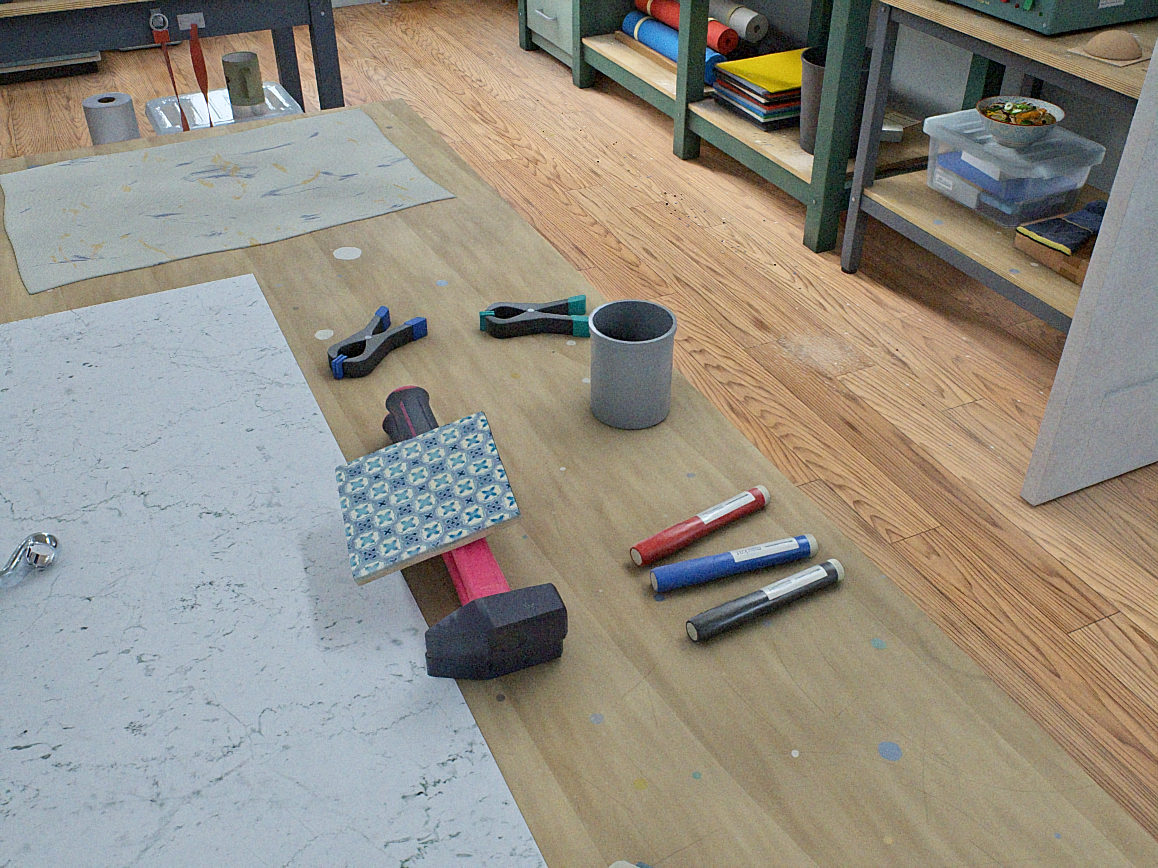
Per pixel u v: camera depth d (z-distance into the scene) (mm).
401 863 654
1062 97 3024
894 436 2459
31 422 1023
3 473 961
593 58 4212
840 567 839
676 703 752
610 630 808
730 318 2888
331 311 1193
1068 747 1769
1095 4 2317
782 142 3357
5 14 2405
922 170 3030
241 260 1291
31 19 2467
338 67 2808
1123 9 2360
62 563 867
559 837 668
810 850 661
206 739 728
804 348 2765
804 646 794
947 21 2478
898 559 2131
